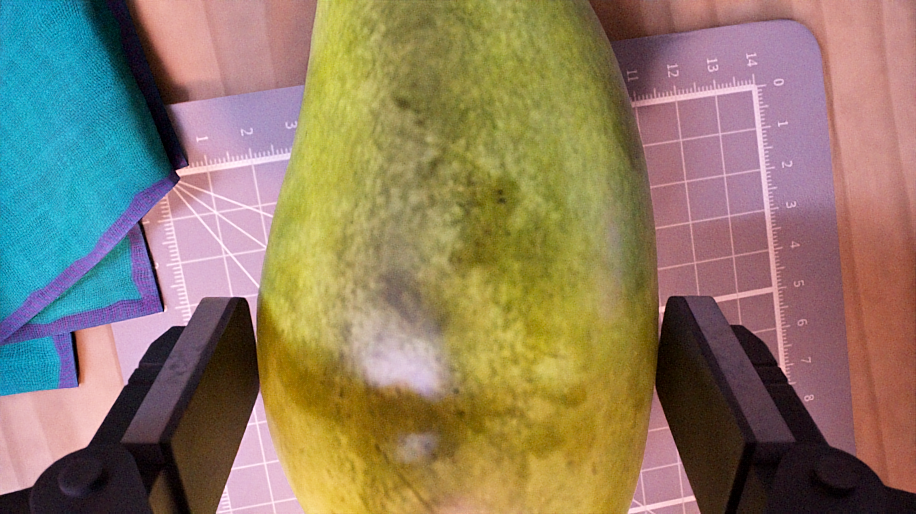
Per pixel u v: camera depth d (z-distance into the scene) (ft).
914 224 0.574
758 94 0.537
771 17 0.544
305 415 0.361
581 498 0.354
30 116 0.463
